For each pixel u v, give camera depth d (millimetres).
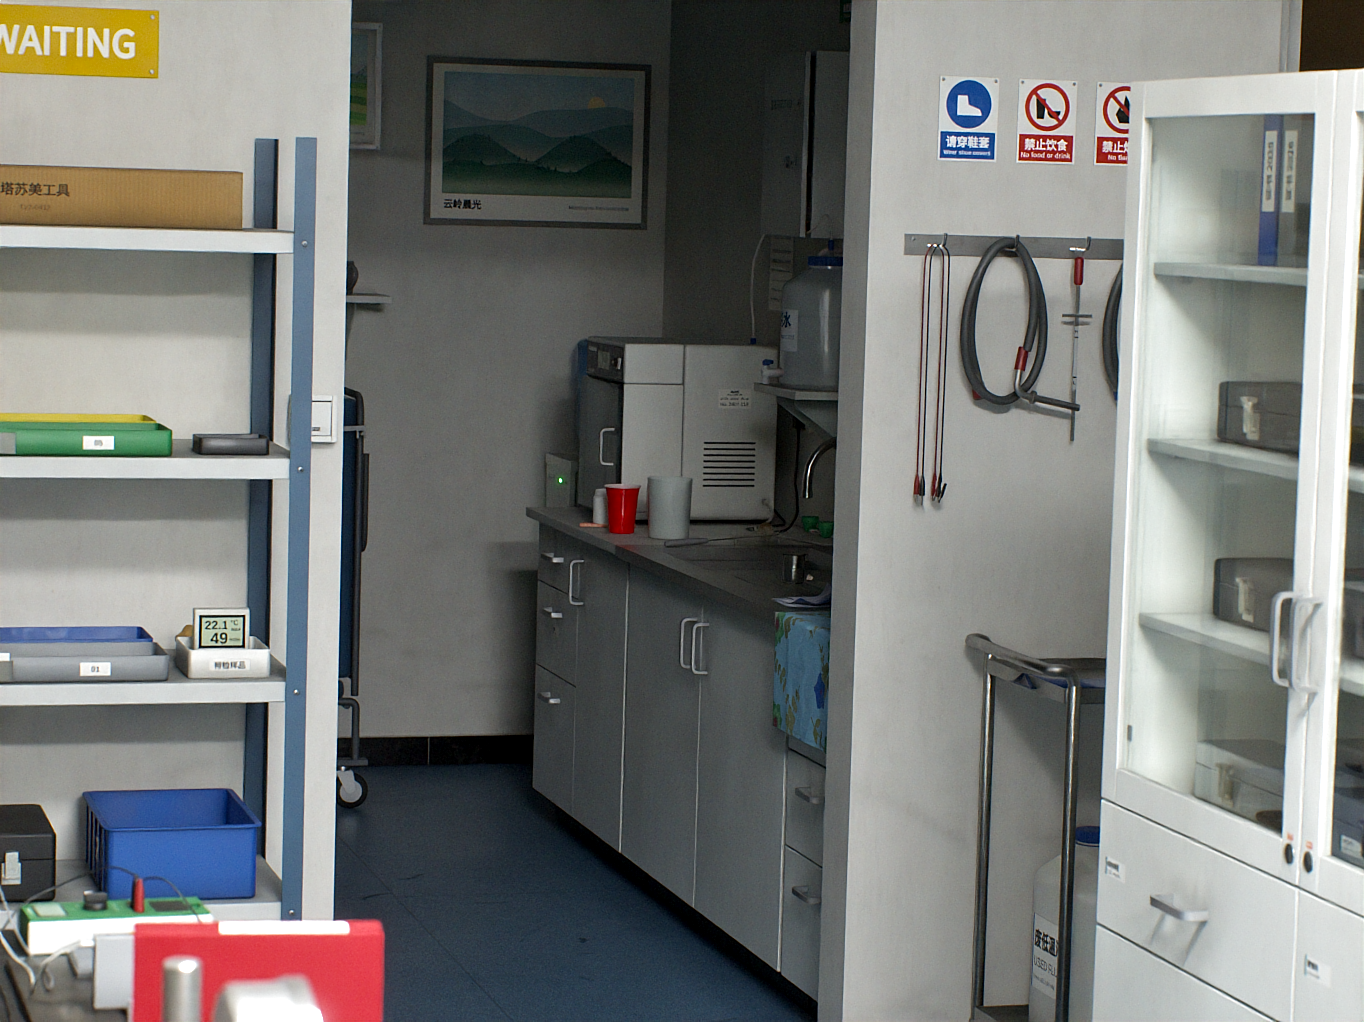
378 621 10142
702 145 9883
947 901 6668
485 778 10016
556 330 10203
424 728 10212
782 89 8639
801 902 7083
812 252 8904
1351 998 4120
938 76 6499
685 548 8369
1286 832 4288
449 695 10223
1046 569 6657
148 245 5688
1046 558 6655
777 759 7243
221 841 5853
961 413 6578
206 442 5807
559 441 10239
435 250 10080
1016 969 6722
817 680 6863
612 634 8553
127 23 6074
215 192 5855
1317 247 4210
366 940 2987
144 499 6167
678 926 8087
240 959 2972
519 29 10084
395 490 10117
